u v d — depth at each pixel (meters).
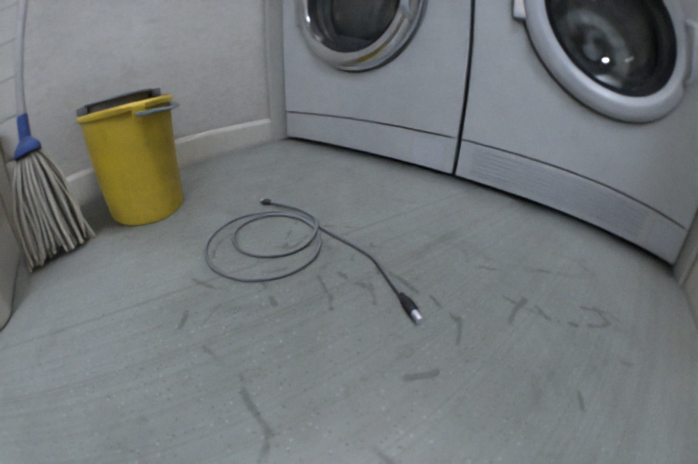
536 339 0.275
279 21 0.861
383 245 0.454
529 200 0.628
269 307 0.336
